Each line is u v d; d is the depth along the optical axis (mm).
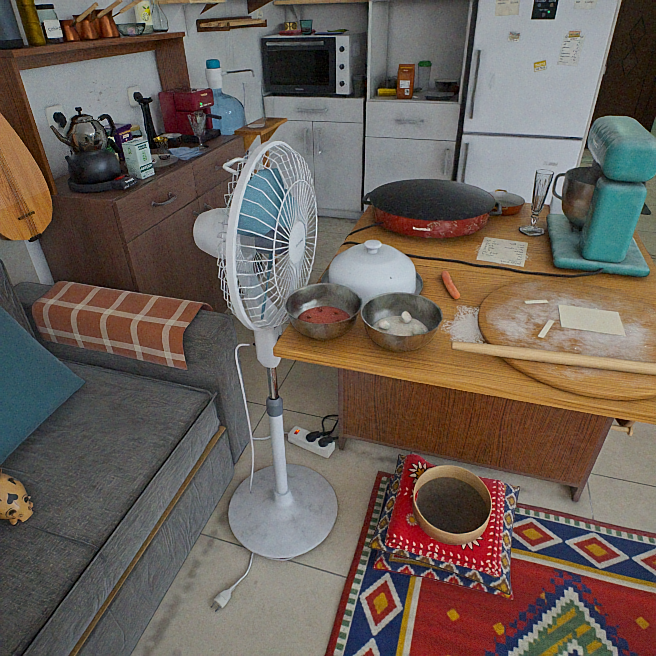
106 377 1491
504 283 1173
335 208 3611
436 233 1355
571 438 1443
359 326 1036
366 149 3276
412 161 3225
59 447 1244
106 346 1481
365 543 1466
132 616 1155
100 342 1478
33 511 1078
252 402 2013
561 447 1472
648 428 1833
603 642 1216
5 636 865
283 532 1474
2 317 1299
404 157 3227
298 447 1801
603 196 1100
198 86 2604
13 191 1438
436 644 1226
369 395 1600
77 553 1002
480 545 1294
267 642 1246
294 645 1239
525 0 2482
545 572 1374
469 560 1270
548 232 1371
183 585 1376
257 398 2032
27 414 1247
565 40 2520
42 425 1312
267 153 2709
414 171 3257
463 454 1613
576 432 1426
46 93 1717
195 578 1393
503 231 1436
